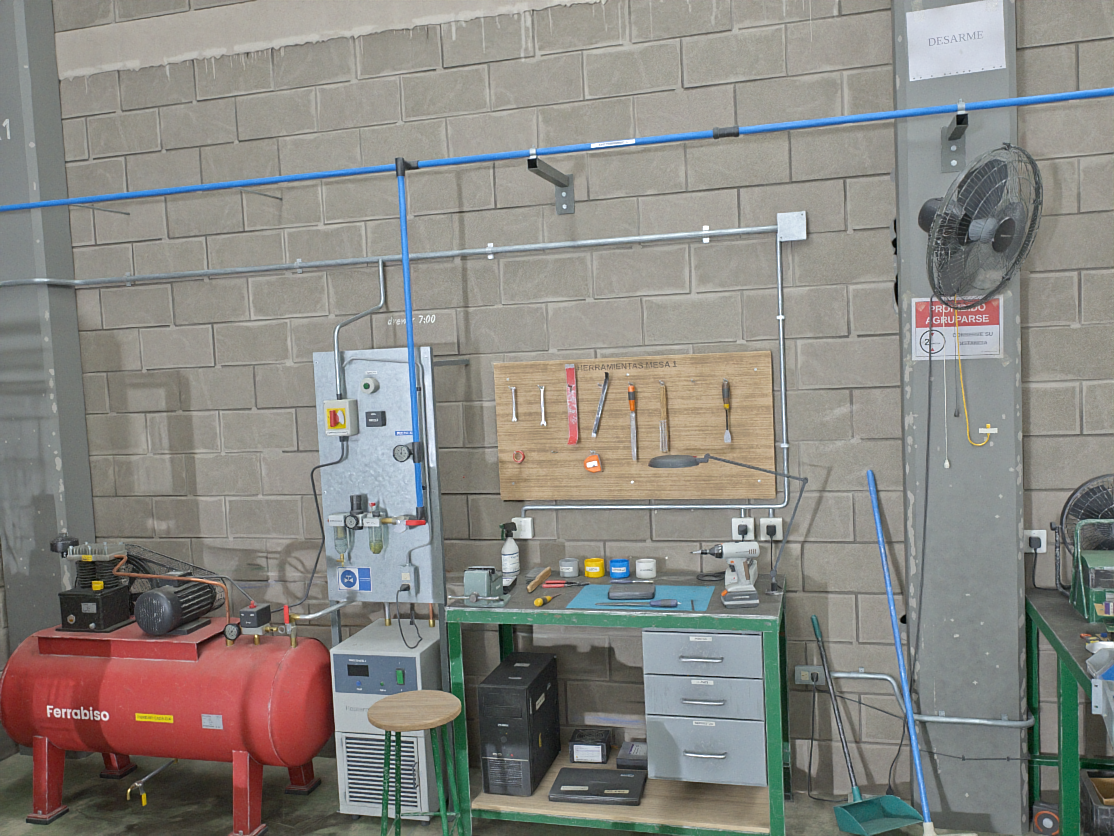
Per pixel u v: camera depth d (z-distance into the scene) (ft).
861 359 12.240
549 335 13.304
